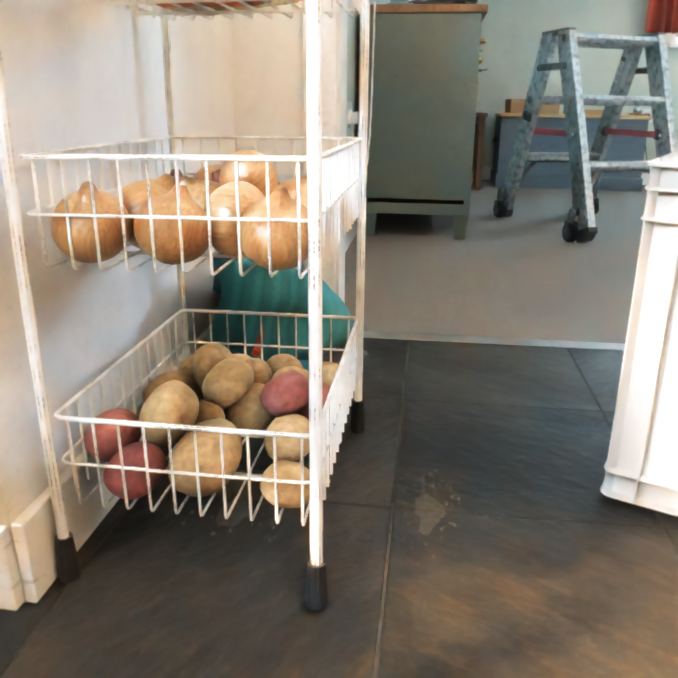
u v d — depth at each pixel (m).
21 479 0.653
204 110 1.131
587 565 0.728
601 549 0.754
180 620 0.647
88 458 0.760
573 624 0.643
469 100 2.358
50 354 0.696
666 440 0.794
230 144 1.290
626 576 0.709
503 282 1.910
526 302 1.716
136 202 0.639
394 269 2.052
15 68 0.607
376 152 2.461
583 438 1.011
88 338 0.776
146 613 0.655
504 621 0.648
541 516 0.817
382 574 0.715
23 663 0.590
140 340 0.922
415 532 0.786
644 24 4.141
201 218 0.565
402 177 2.477
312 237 0.544
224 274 1.038
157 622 0.643
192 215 0.595
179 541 0.766
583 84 4.306
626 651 0.609
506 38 4.282
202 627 0.638
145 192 0.644
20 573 0.653
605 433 1.027
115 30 0.797
